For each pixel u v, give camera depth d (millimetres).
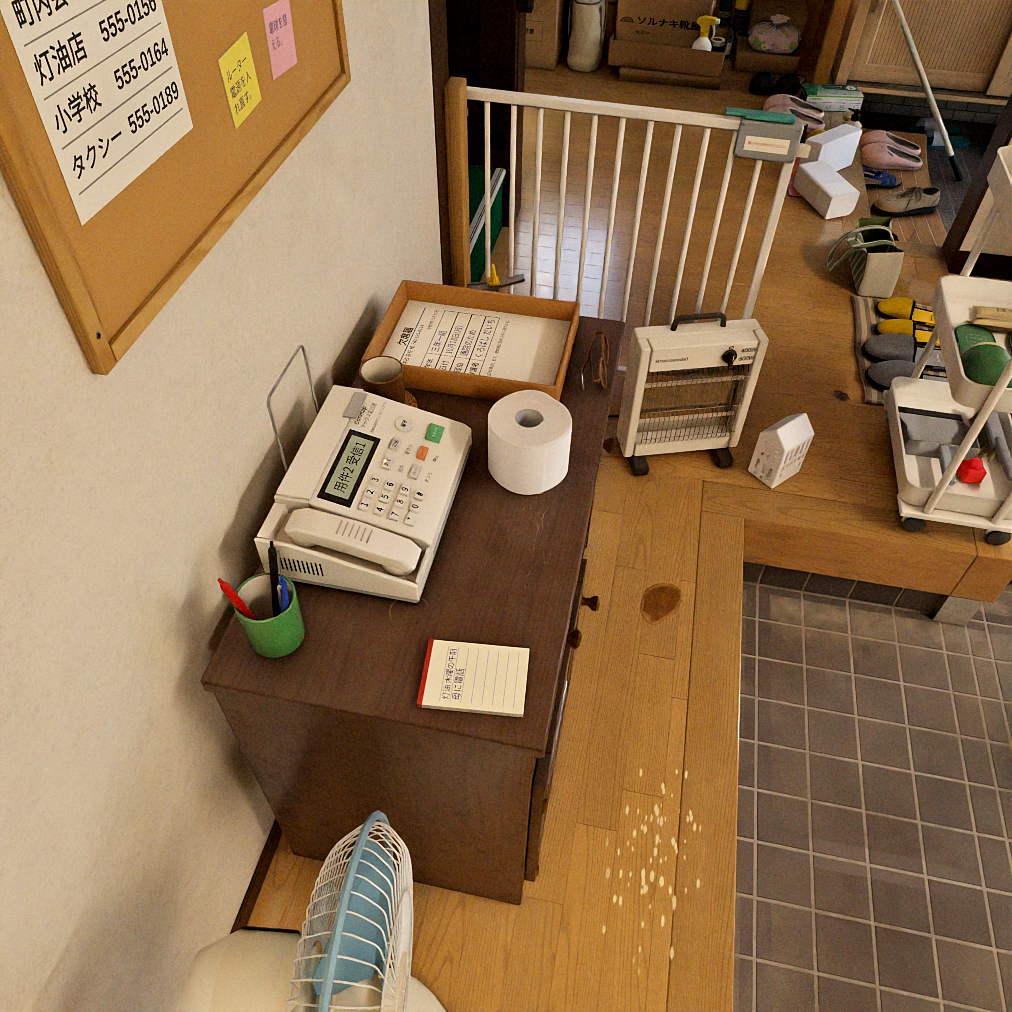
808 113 3476
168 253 853
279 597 939
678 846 1493
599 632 1792
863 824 1796
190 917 1188
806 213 2989
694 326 1911
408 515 1102
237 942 829
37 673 770
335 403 1203
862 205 3033
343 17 1167
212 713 1151
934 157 3881
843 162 3194
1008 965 1615
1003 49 3520
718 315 1884
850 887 1708
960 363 1709
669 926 1403
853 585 2150
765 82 3655
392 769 1107
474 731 965
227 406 1050
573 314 1439
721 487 2083
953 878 1722
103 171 734
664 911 1419
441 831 1239
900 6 3491
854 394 2327
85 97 696
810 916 1670
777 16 3743
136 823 994
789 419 2019
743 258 2786
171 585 985
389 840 958
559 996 1332
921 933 1652
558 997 1331
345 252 1364
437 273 1971
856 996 1576
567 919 1409
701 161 1822
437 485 1151
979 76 3613
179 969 1179
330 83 1177
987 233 1841
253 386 1113
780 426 1991
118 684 907
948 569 2005
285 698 992
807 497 2064
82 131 699
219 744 1190
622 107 1777
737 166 3222
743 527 1997
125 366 827
